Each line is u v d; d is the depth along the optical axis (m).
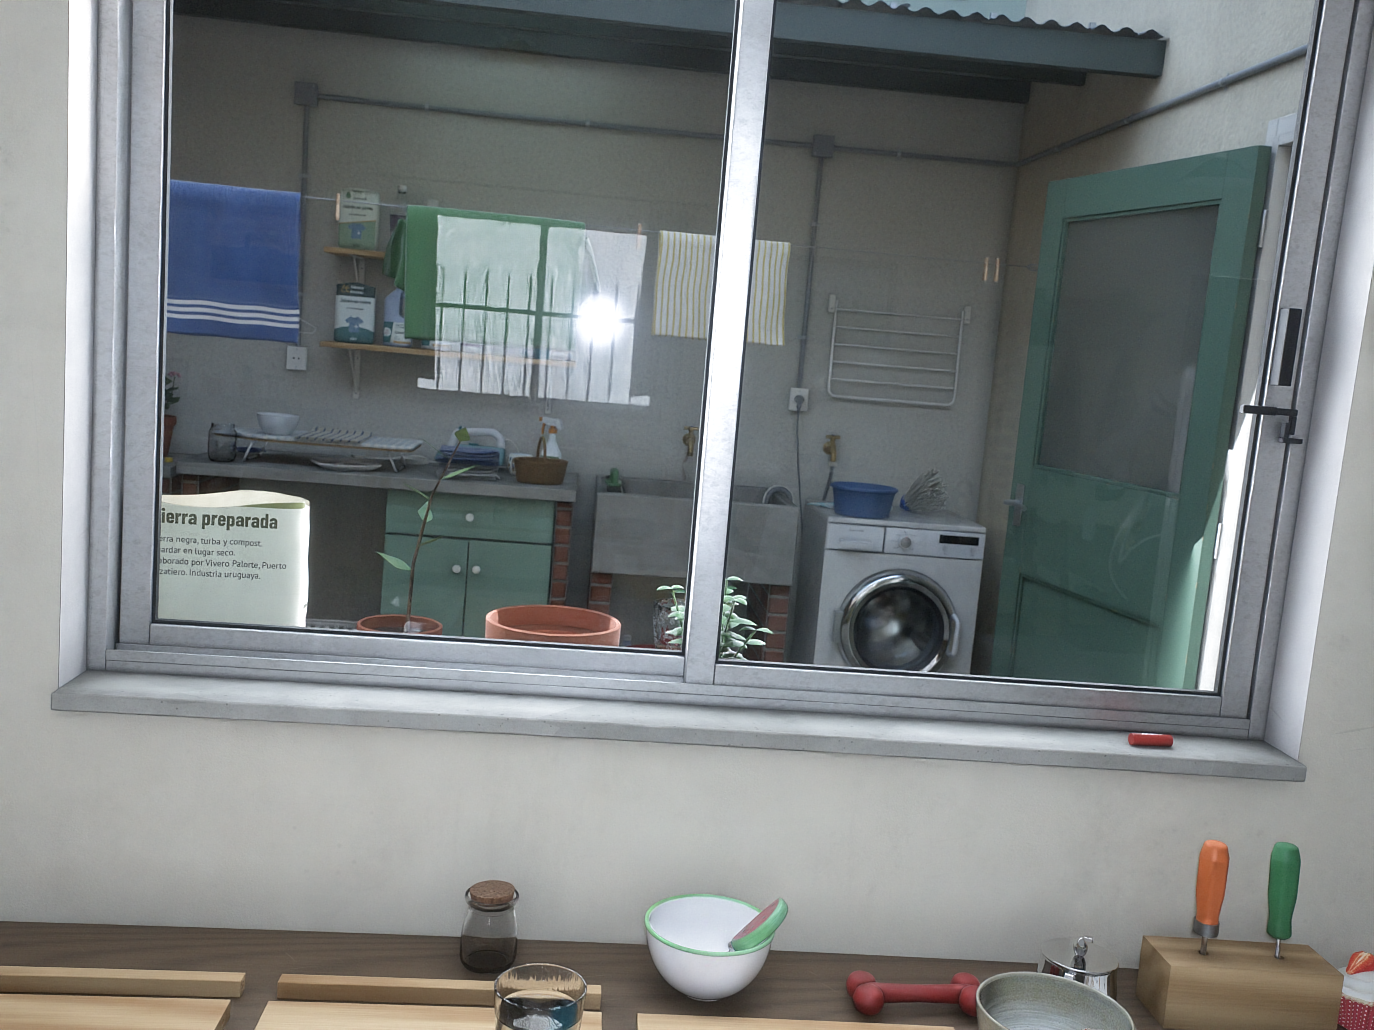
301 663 1.499
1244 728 1.597
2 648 1.398
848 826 1.497
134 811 1.433
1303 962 1.431
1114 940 1.542
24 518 1.381
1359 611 1.508
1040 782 1.508
